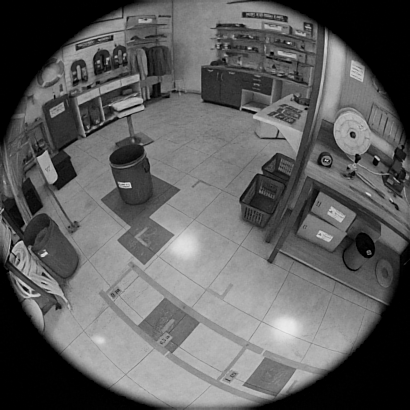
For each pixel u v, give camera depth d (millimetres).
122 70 3210
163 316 1113
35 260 987
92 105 3118
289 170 2213
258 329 1039
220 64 3512
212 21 2848
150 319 1089
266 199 1861
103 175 2154
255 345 955
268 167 1965
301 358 824
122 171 1499
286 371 772
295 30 1991
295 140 1051
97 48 2361
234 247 1505
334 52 697
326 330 940
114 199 1868
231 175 2120
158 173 2149
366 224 1097
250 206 1489
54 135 2445
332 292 1155
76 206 1794
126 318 1073
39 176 2243
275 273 1332
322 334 925
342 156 869
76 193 1938
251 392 687
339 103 931
